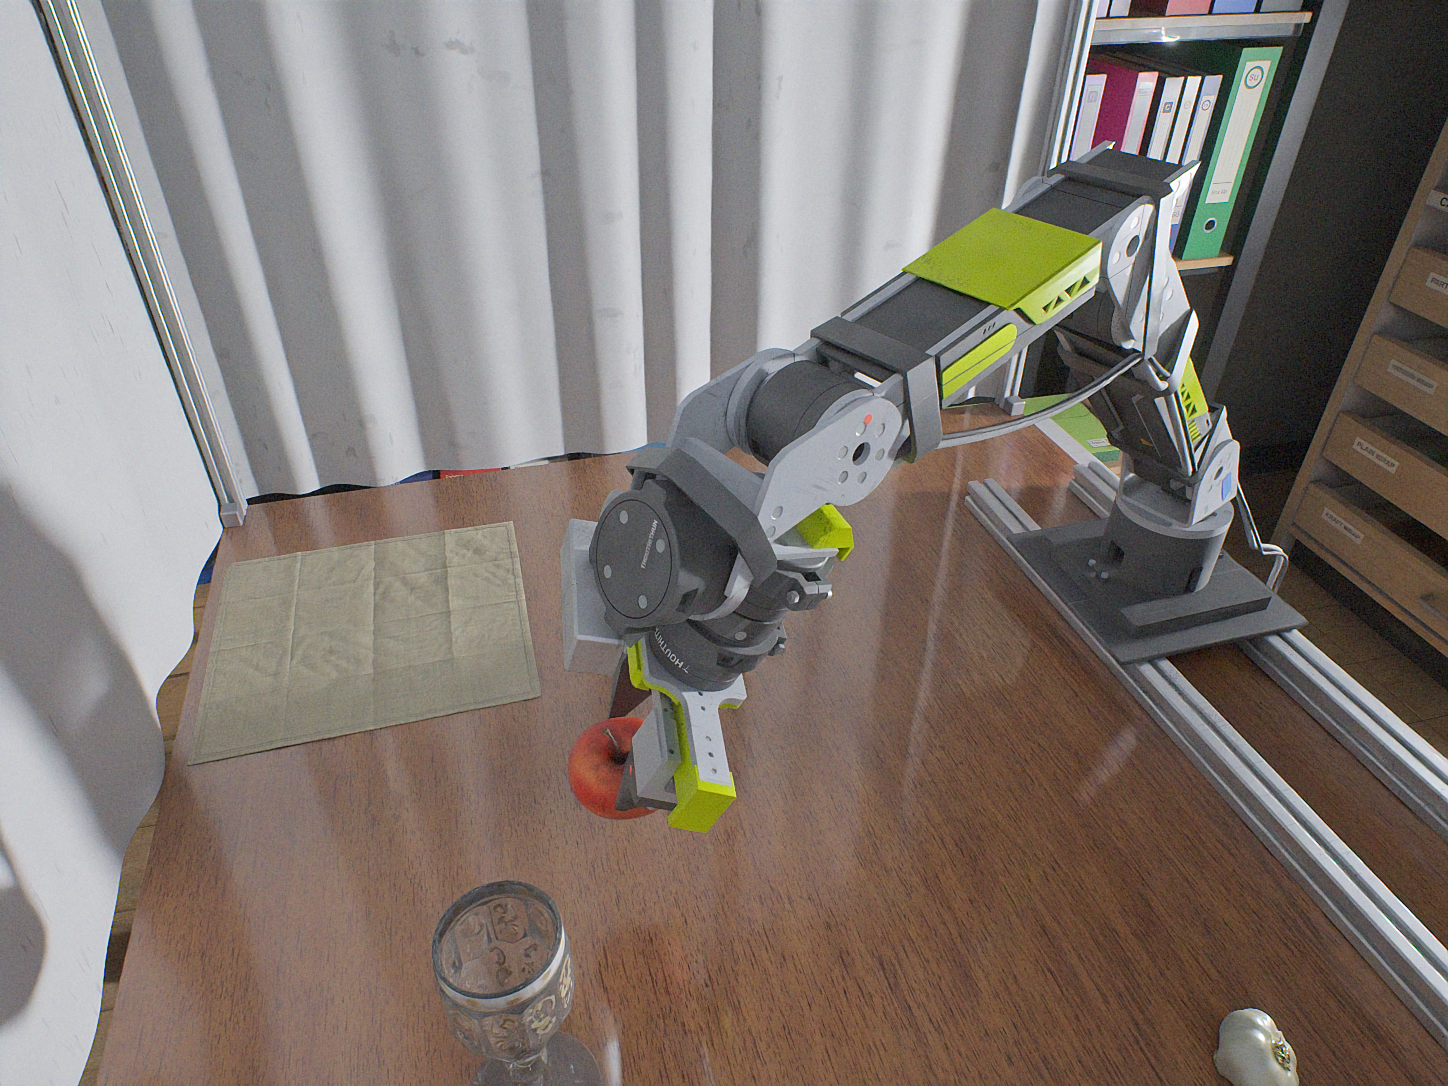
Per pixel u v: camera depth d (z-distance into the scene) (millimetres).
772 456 457
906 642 862
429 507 1033
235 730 771
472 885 659
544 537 989
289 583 923
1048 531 913
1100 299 564
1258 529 2387
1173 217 1685
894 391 450
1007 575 941
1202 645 808
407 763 746
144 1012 586
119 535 753
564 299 1017
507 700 799
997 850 684
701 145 964
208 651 847
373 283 956
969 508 1029
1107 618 834
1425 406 1851
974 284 489
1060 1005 593
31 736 571
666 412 1121
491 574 937
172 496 891
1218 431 730
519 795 721
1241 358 2354
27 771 558
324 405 1012
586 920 638
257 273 918
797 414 440
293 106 838
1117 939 629
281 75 823
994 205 1088
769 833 694
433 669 829
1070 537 905
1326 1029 581
